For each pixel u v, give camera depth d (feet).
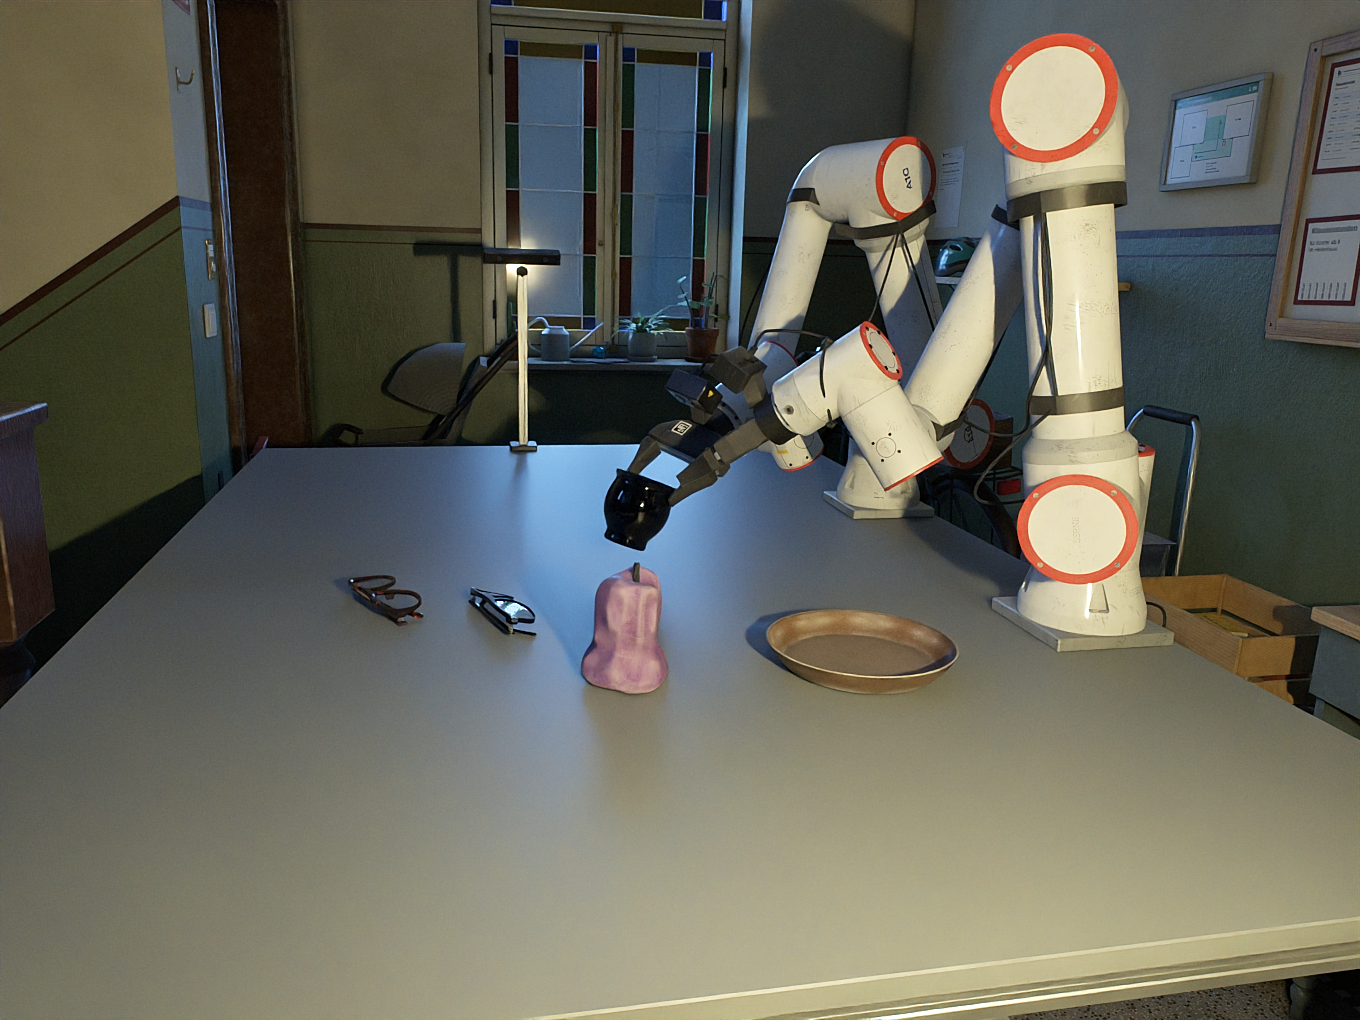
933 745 3.035
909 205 4.811
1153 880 2.382
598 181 14.301
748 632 3.936
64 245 7.571
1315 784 2.856
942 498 10.890
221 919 2.161
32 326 7.657
